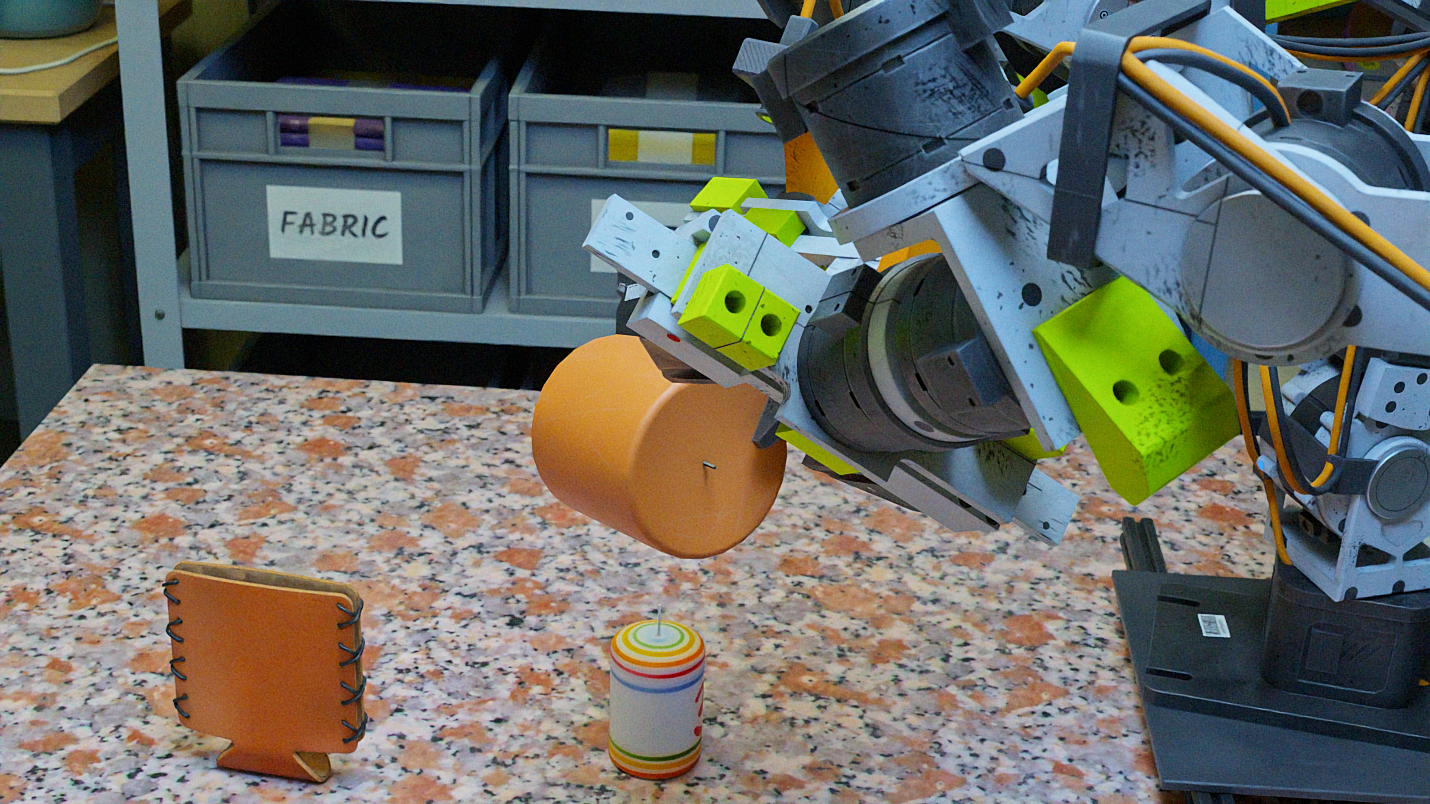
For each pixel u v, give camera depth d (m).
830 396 0.632
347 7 2.139
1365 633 1.059
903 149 0.544
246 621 0.997
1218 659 1.115
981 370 0.541
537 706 1.110
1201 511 1.364
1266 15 0.890
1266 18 0.890
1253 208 0.488
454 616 1.197
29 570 1.226
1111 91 0.490
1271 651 1.086
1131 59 0.488
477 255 1.813
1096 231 0.512
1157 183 0.501
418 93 1.752
